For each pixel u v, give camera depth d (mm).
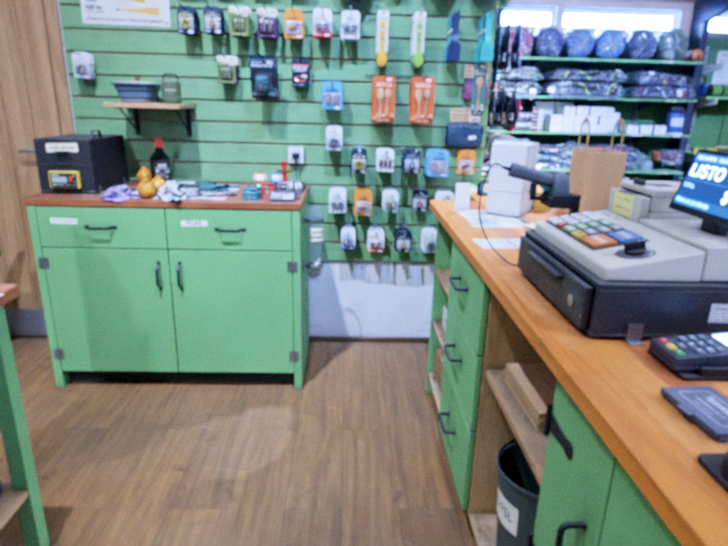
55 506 1770
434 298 2369
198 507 1782
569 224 1215
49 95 2599
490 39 2402
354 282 2935
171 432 2174
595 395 777
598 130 4859
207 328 2416
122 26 2498
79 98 2588
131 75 2575
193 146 2672
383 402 2431
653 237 1045
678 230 1044
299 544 1645
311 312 2982
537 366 1409
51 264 2305
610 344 945
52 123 2639
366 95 2622
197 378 2561
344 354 2879
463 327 1658
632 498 677
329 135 2564
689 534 540
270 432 2191
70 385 2503
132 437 2136
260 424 2243
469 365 1571
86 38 2509
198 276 2340
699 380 824
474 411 1536
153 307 2378
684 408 723
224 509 1776
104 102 2344
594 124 4851
